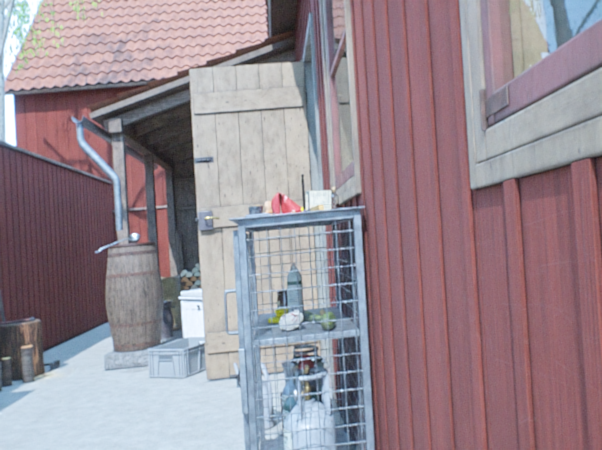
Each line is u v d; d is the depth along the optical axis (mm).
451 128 1122
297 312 2336
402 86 1506
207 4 13824
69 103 11941
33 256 7205
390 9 1595
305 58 4956
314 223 2994
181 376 5123
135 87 12010
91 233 9561
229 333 2166
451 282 1179
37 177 7488
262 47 6440
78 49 12506
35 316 7168
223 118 4943
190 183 9606
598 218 629
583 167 640
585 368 661
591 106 621
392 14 1574
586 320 652
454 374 1195
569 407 720
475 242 1024
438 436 1349
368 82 2003
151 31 12966
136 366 5818
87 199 9432
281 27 6348
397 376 1792
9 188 6672
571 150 664
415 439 1591
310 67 5045
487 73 918
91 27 13217
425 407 1423
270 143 4974
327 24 3200
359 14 2059
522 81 797
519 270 827
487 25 907
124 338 5822
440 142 1199
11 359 5714
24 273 6939
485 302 992
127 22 13267
